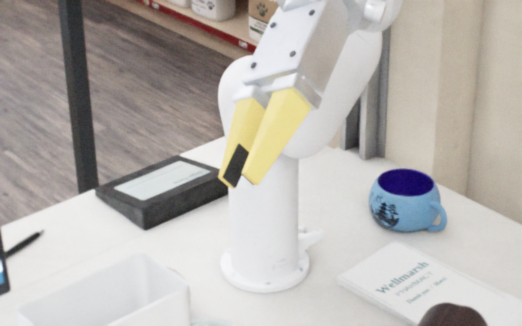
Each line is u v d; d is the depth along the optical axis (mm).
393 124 1684
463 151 1693
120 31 4688
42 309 1021
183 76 4238
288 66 774
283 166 1328
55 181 3468
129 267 1087
